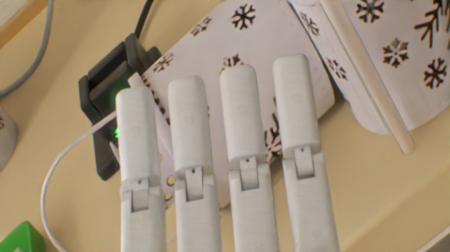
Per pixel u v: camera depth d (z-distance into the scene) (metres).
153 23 0.620
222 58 0.408
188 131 0.305
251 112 0.304
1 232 0.585
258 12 0.411
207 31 0.418
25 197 0.592
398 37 0.378
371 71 0.366
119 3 0.671
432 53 0.387
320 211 0.285
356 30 0.376
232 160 0.303
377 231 0.392
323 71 0.413
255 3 0.414
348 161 0.421
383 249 0.398
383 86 0.374
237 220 0.288
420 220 0.394
